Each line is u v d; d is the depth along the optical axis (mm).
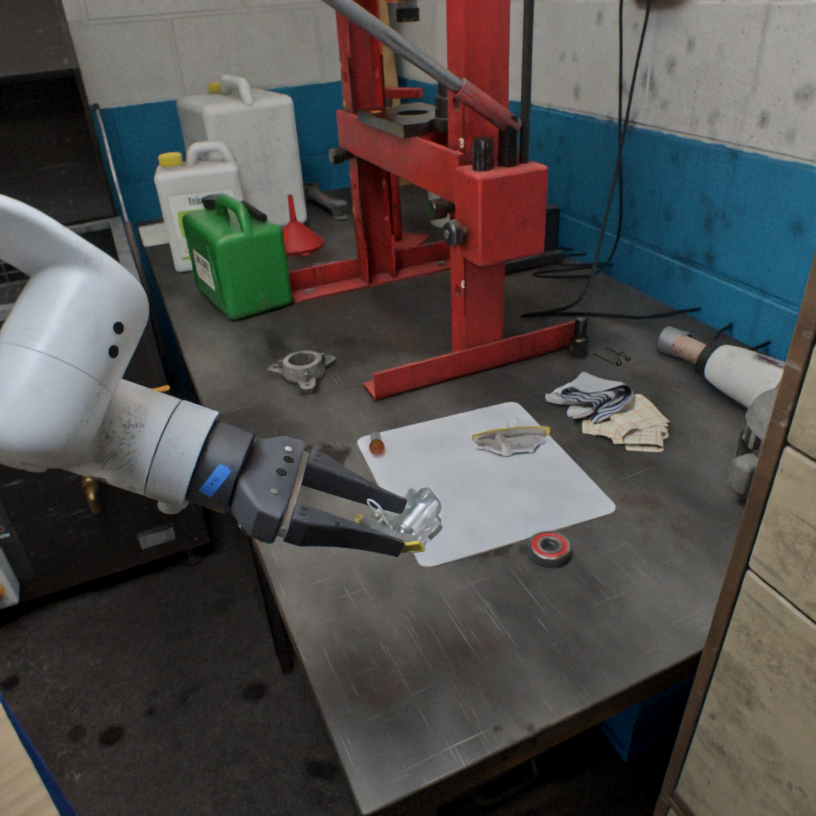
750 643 508
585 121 1458
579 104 1461
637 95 1301
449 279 1500
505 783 1174
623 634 675
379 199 1446
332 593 741
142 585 1877
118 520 1725
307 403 1082
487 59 892
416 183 1080
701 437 952
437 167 999
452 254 1062
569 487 869
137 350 1539
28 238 389
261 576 1430
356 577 759
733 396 994
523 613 705
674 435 960
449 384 1111
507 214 920
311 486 540
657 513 824
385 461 936
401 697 628
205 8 1968
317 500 877
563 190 1594
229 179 1531
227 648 1683
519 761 605
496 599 722
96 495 1562
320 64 2179
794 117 1019
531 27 838
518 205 920
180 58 2002
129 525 1745
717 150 1166
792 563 451
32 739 1489
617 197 1432
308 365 1127
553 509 835
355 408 1062
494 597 725
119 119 2012
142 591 1858
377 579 755
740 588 510
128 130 2036
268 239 1317
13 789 562
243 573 1900
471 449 950
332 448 974
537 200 929
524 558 772
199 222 1365
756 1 1025
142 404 470
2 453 376
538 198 928
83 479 1579
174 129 2088
